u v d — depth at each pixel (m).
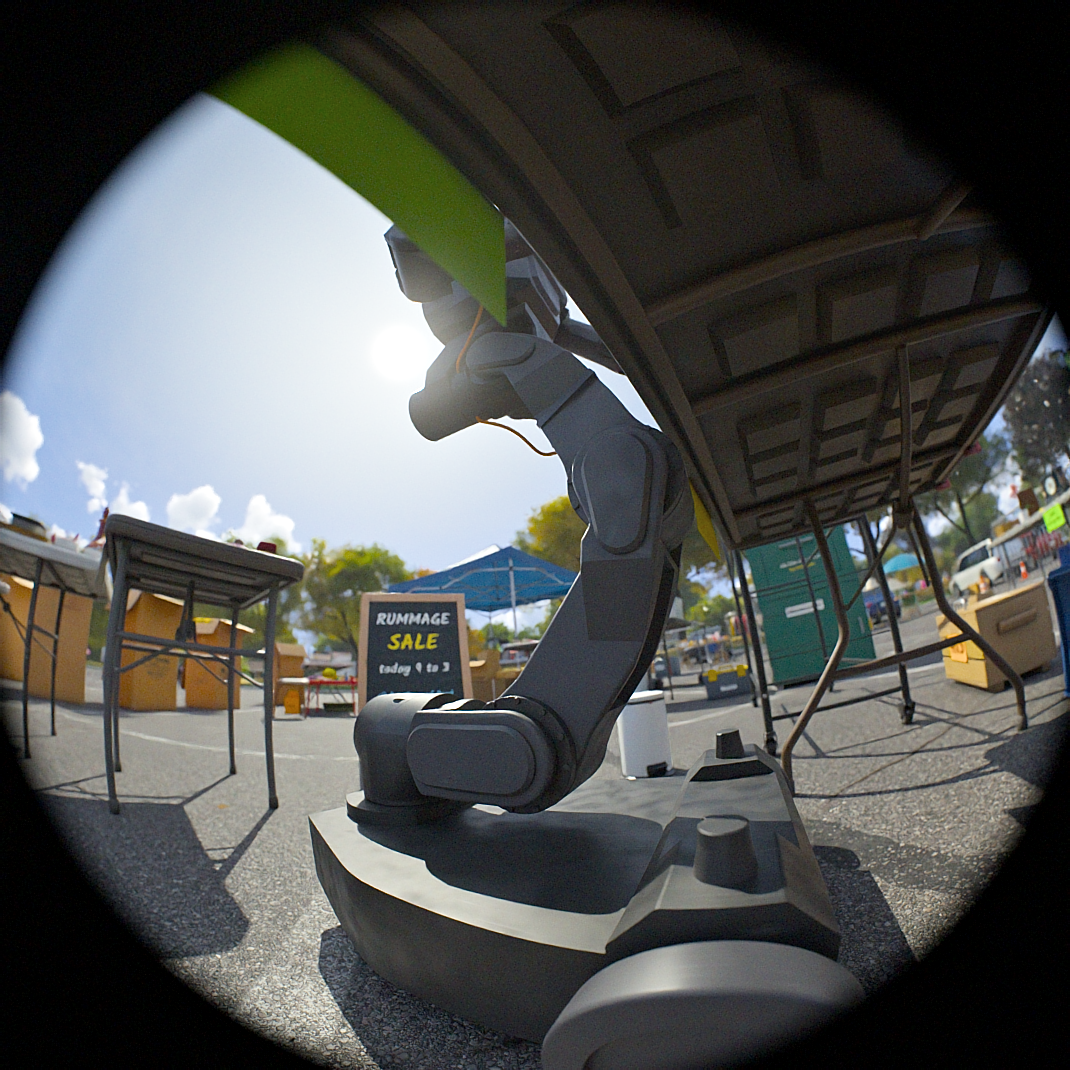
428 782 0.403
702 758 0.509
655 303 0.335
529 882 0.275
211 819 0.602
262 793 0.898
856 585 2.323
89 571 0.837
